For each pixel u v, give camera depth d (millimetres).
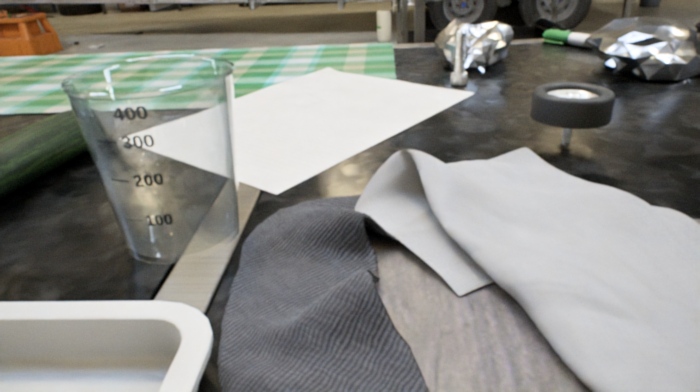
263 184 388
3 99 641
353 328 220
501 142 444
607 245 279
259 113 546
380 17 5118
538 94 411
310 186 383
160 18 7739
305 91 610
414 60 740
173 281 283
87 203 374
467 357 219
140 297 272
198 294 272
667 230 289
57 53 5538
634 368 198
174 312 215
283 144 462
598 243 281
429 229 305
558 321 218
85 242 325
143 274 291
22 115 580
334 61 751
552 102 398
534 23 3588
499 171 376
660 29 594
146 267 297
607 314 221
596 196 326
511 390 203
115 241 324
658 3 6566
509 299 252
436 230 304
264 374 211
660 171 380
